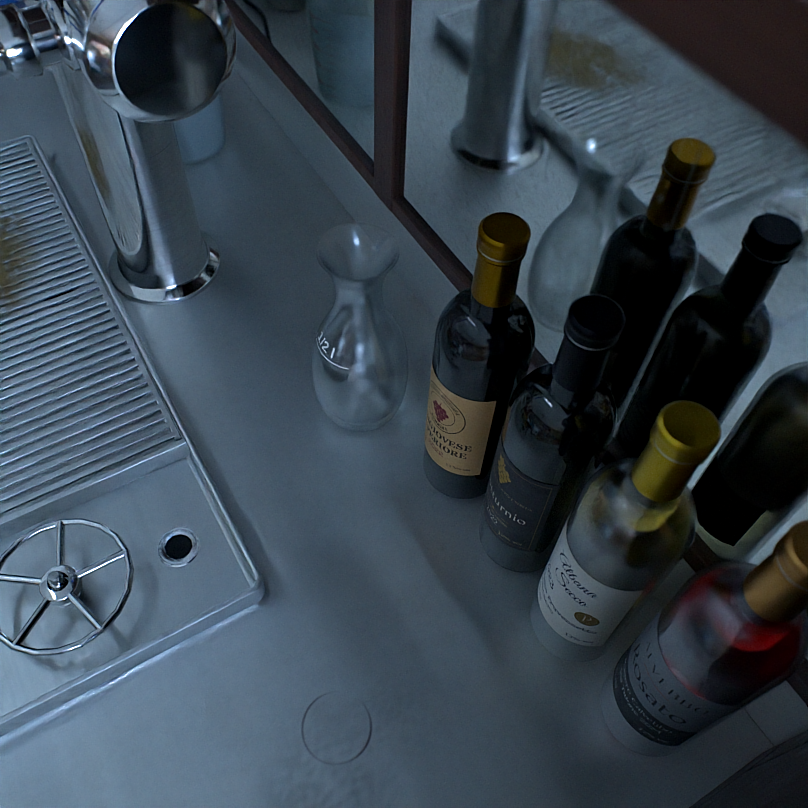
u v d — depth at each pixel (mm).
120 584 667
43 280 835
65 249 863
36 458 711
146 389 757
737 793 457
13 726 594
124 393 780
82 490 695
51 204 902
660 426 417
